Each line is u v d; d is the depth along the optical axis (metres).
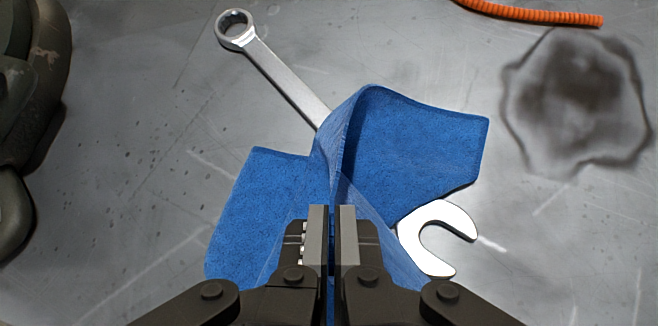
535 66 0.259
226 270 0.222
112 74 0.292
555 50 0.260
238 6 0.301
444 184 0.225
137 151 0.268
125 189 0.259
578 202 0.227
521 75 0.258
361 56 0.275
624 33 0.261
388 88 0.242
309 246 0.118
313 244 0.119
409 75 0.266
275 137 0.261
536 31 0.268
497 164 0.240
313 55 0.279
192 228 0.246
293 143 0.258
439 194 0.224
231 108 0.272
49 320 0.235
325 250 0.117
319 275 0.112
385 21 0.282
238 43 0.277
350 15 0.287
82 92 0.290
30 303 0.240
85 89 0.291
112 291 0.238
